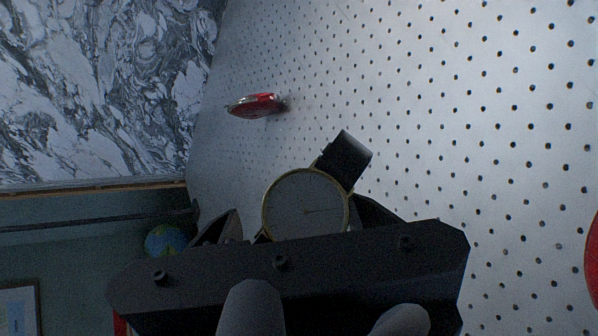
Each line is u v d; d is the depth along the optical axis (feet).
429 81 1.493
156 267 0.404
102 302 6.628
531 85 1.153
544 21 1.088
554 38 1.069
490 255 1.313
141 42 3.201
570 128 1.086
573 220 1.065
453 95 1.401
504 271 1.269
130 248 7.490
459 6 1.340
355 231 0.409
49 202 6.179
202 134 4.024
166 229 6.796
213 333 0.452
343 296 0.421
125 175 4.385
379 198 1.786
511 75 1.200
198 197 4.306
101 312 6.512
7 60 2.802
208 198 3.989
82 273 6.809
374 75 1.755
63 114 3.424
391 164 1.705
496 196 1.281
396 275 0.362
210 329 0.445
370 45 1.761
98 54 3.120
